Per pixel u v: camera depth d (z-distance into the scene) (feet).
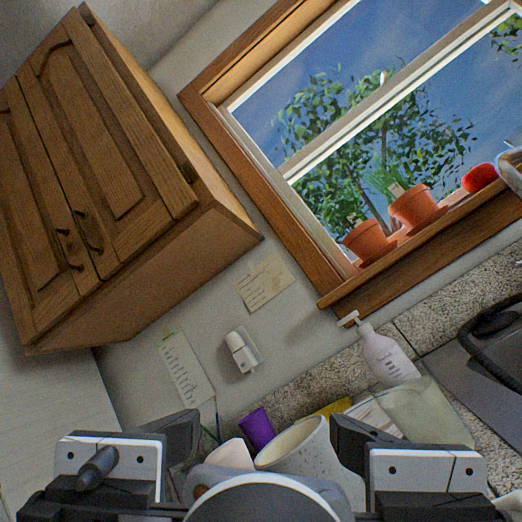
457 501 0.318
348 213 2.205
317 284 2.307
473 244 1.984
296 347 2.338
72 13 2.315
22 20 2.498
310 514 0.238
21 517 0.307
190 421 0.528
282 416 2.232
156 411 2.689
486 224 1.975
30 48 2.698
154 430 0.472
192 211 1.671
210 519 0.233
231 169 2.750
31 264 2.010
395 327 2.066
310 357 2.288
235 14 3.105
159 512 0.321
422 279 2.063
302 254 2.386
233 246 2.341
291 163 2.764
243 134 3.135
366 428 0.499
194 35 3.266
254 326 2.487
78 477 0.318
